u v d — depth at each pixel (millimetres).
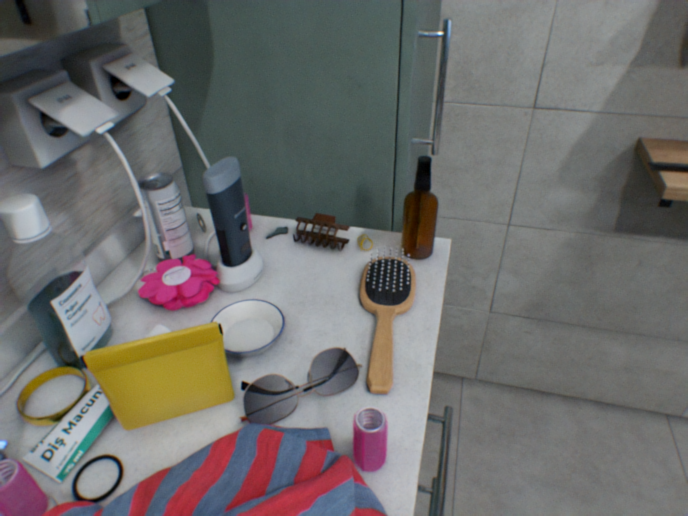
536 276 1304
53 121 522
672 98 977
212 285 641
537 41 979
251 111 770
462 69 1046
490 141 1122
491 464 1359
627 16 917
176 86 778
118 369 440
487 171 1166
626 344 1360
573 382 1494
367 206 819
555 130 1071
